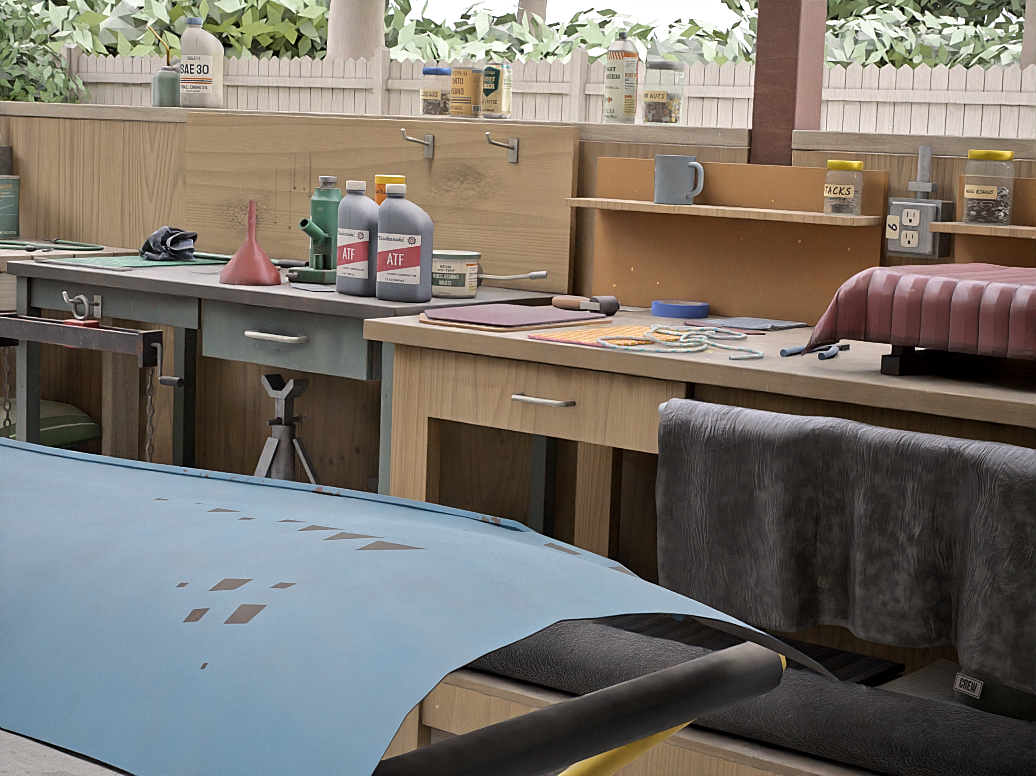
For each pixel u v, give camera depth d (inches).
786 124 151.05
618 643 133.76
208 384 194.57
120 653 48.41
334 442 184.11
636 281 159.10
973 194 135.97
